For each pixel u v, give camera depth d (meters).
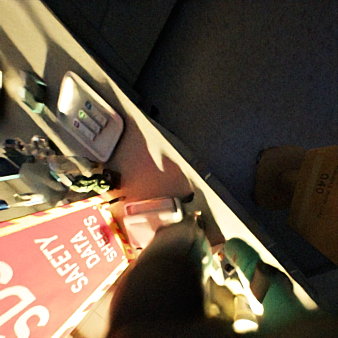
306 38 0.737
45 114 0.319
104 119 0.276
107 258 0.329
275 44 0.775
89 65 0.254
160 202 0.304
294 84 0.813
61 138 0.331
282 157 0.747
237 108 0.927
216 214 0.295
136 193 0.331
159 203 0.305
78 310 0.248
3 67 0.303
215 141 1.035
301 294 0.311
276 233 1.166
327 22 0.700
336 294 0.967
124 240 0.394
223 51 0.843
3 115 0.353
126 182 0.327
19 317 0.185
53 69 0.275
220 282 0.295
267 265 0.083
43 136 0.344
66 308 0.233
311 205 0.418
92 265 0.292
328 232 0.354
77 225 0.286
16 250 0.198
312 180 0.417
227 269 0.291
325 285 1.050
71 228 0.274
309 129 0.868
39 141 0.319
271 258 0.298
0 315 0.172
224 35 0.817
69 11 0.512
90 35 0.603
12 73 0.303
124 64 0.803
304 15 0.711
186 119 1.034
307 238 0.431
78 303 0.251
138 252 0.406
